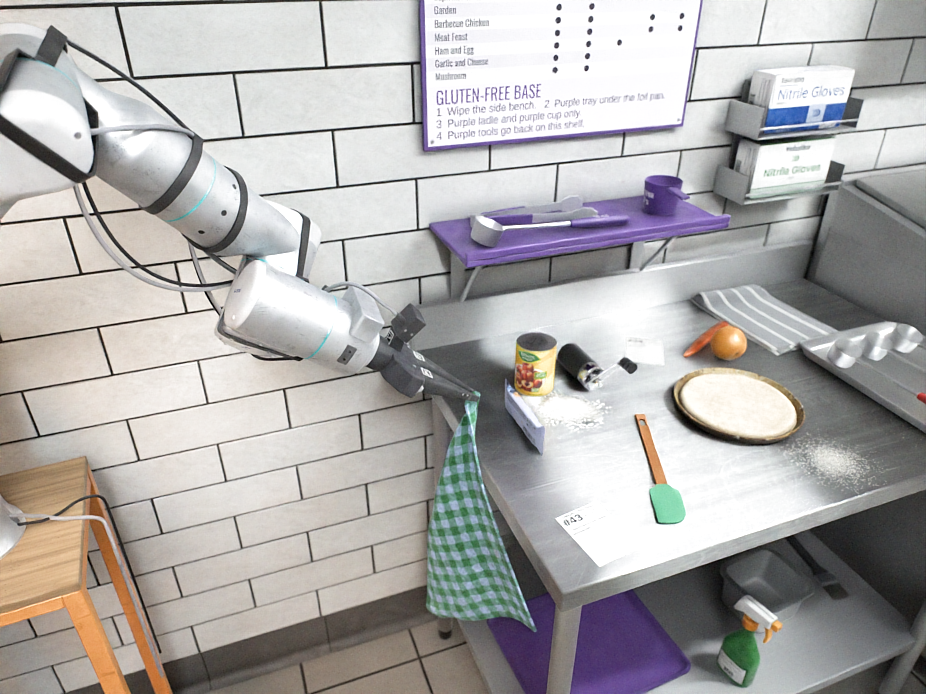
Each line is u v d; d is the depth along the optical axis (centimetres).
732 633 145.2
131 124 75.8
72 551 99.5
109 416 130.0
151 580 152.2
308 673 177.2
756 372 136.7
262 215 92.2
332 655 181.7
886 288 156.4
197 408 135.9
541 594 167.4
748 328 150.9
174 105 108.7
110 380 126.7
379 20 113.5
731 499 105.2
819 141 148.4
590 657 152.1
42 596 93.2
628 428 120.7
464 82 122.0
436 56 118.1
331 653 182.3
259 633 172.4
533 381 127.2
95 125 72.4
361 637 185.8
